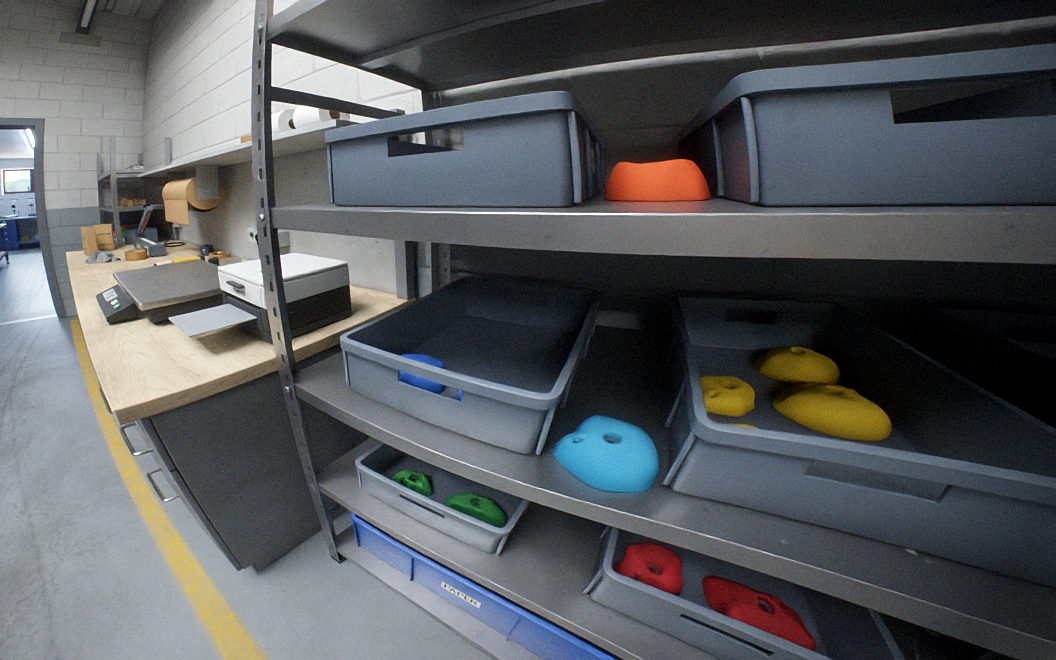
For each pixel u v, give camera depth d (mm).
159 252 1546
